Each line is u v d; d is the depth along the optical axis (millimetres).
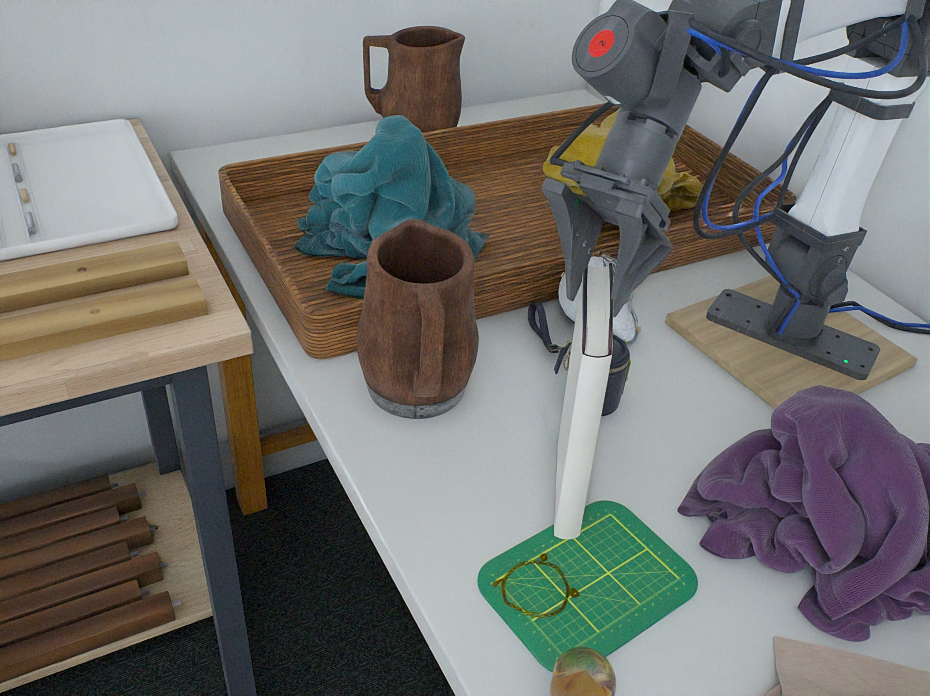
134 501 1588
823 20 763
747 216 1228
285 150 1427
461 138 1384
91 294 990
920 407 1023
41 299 966
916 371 1076
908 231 1181
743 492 832
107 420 1673
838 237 953
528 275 1093
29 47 1242
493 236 1244
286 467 1949
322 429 933
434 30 1412
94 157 1235
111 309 939
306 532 1828
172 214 1120
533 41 1626
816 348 1058
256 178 1259
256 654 1603
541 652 737
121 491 1590
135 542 1528
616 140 738
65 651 1354
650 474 911
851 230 965
